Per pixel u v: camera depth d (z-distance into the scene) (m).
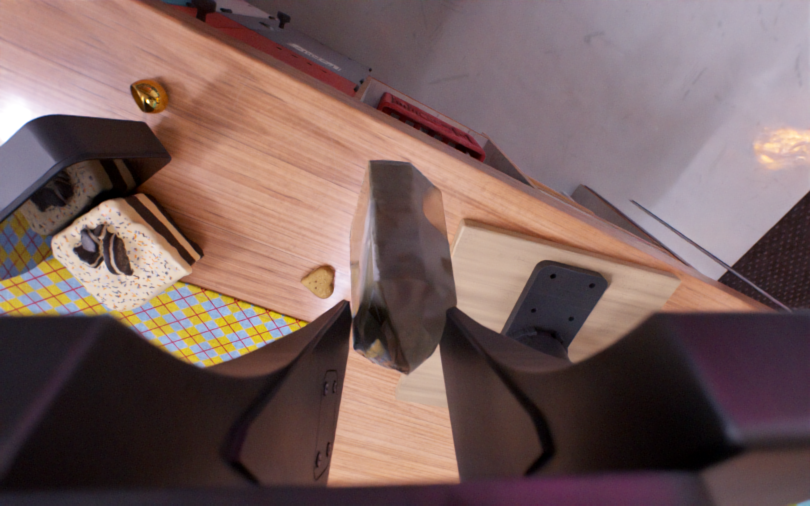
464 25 1.069
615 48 1.117
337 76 0.649
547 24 1.078
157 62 0.266
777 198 1.391
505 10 1.056
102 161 0.229
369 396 0.448
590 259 0.348
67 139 0.213
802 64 1.164
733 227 1.443
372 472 0.525
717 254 1.502
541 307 0.360
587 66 1.137
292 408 0.071
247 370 0.063
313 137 0.297
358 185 0.318
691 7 1.074
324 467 0.103
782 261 1.531
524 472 0.058
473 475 0.092
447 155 0.310
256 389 0.056
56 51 0.260
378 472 0.526
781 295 1.620
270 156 0.303
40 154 0.210
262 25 0.737
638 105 1.201
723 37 1.116
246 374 0.056
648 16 1.080
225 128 0.290
